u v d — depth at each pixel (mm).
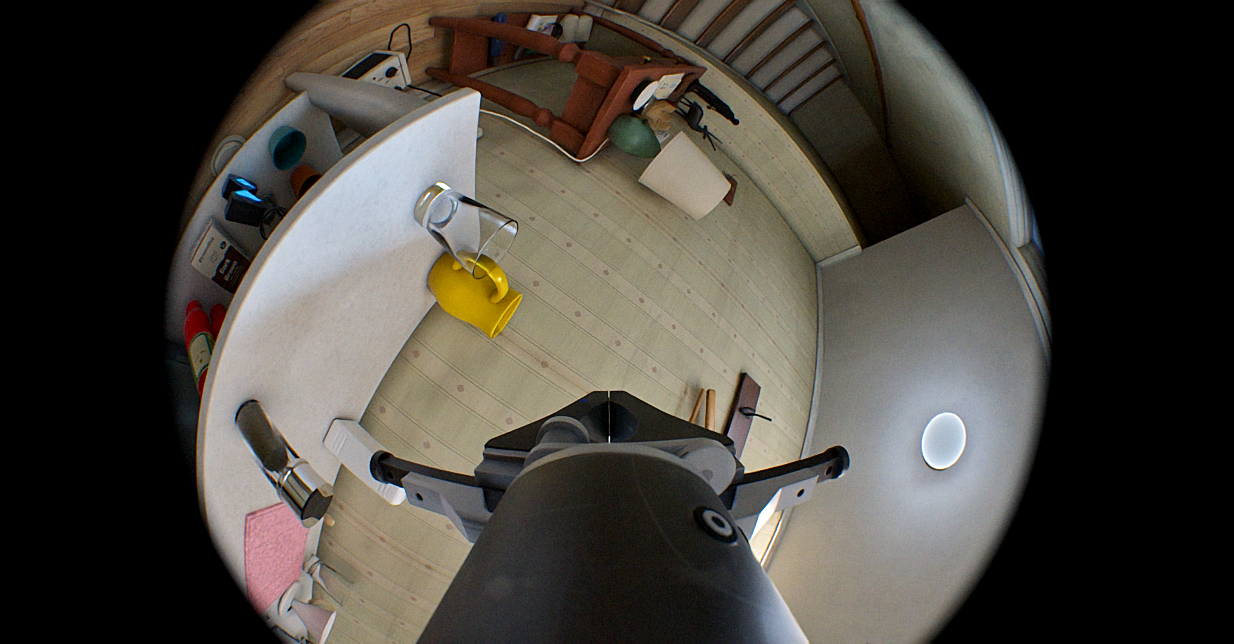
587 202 618
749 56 906
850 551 386
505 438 81
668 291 661
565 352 514
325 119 144
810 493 55
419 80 422
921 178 669
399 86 293
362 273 179
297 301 102
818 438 826
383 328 276
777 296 933
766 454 718
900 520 287
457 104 141
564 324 525
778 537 666
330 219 103
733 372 709
